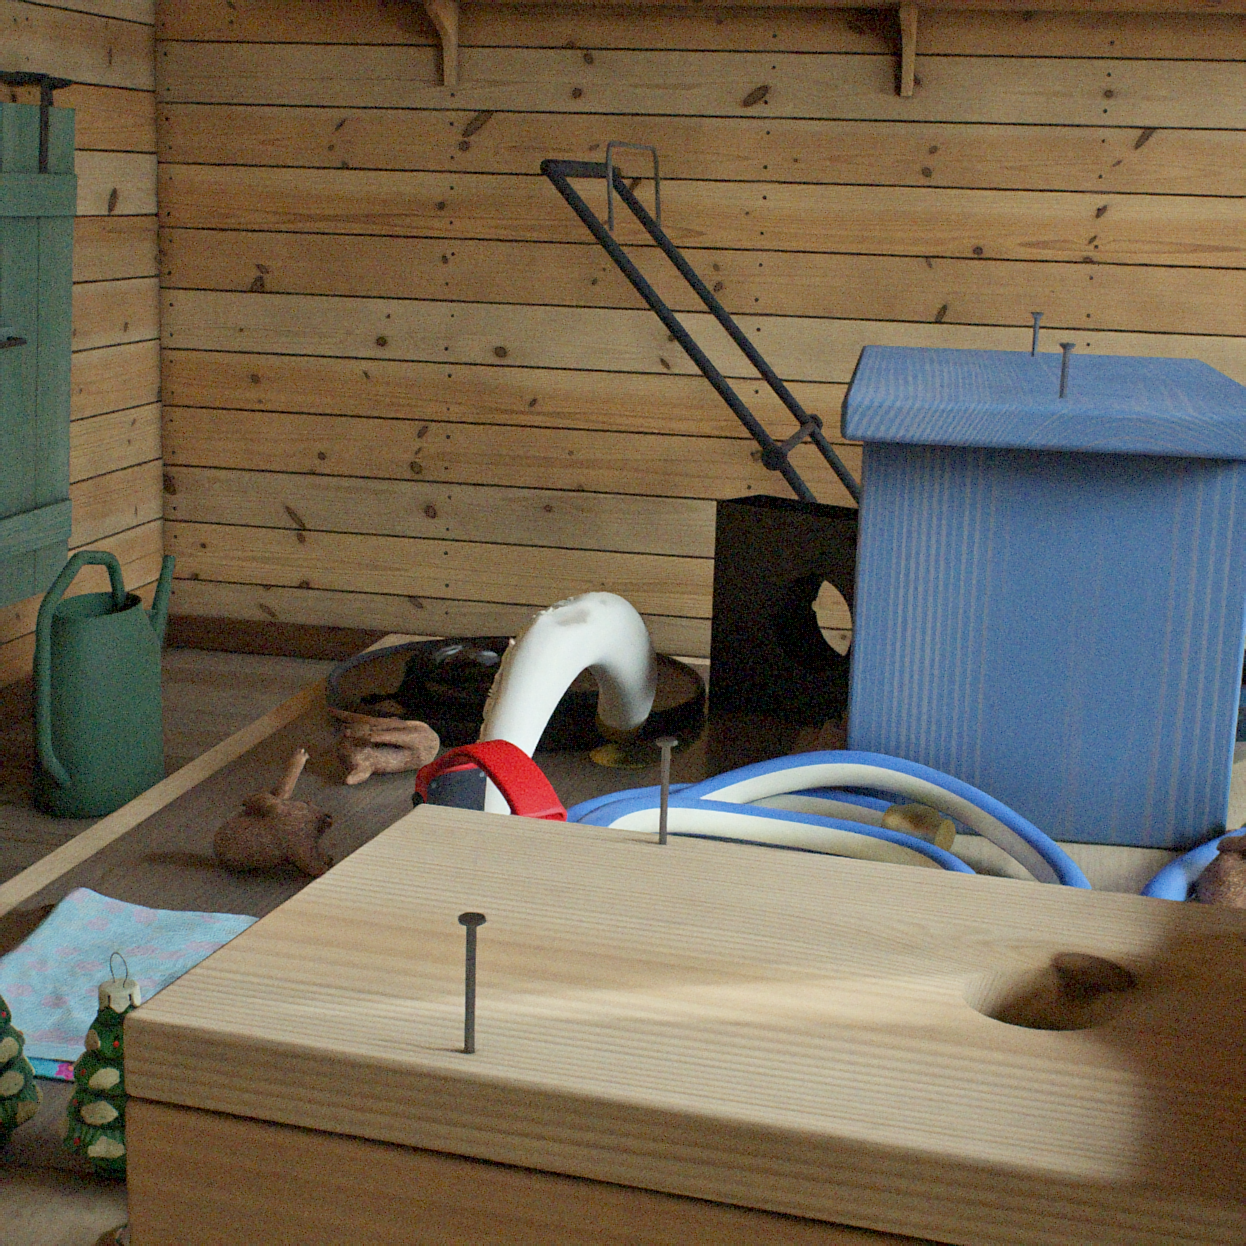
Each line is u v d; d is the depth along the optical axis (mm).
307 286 3903
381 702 1118
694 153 3693
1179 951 442
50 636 2999
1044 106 3546
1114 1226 339
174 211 3929
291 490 3996
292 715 1132
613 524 3869
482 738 891
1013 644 935
